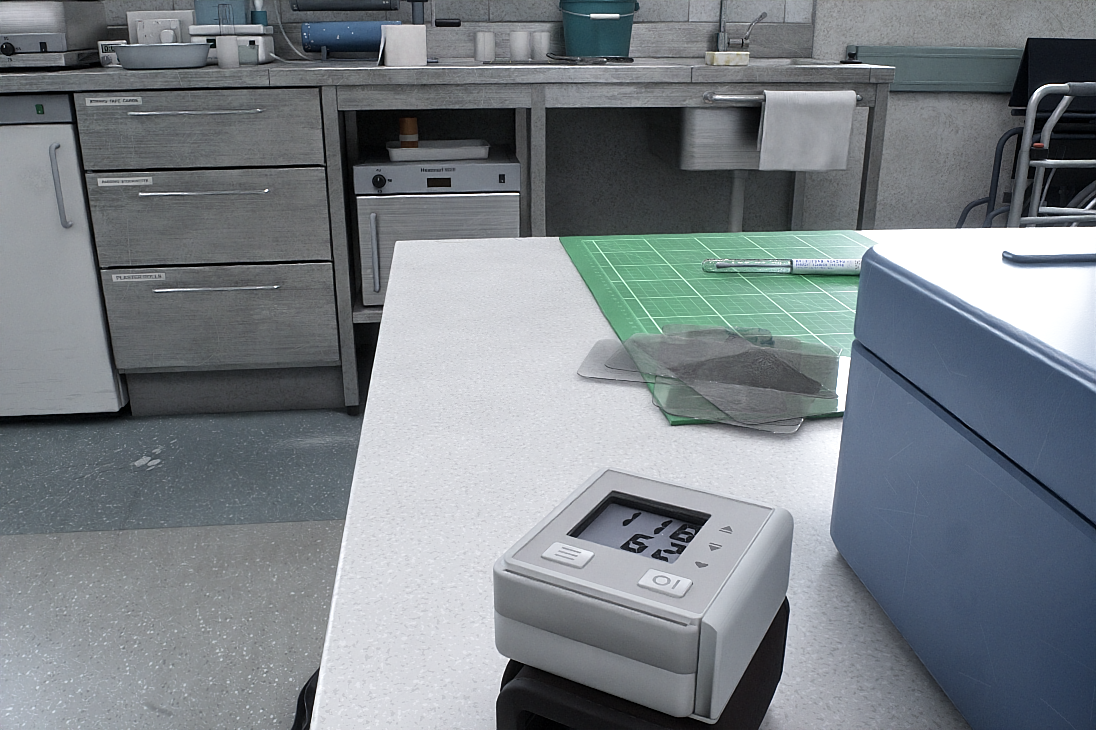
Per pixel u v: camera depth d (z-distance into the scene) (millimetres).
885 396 320
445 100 2279
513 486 430
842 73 2346
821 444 473
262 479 2180
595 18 2516
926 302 290
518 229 2450
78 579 1780
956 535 277
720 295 719
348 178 2819
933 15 2913
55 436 2401
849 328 642
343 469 2231
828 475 440
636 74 2291
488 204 2418
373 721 285
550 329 649
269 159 2277
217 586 1764
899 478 312
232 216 2313
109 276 2329
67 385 2425
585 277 768
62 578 1783
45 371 2405
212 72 2179
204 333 2406
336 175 2310
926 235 939
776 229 3098
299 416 2530
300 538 1932
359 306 2488
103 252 2307
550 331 645
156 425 2470
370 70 2219
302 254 2365
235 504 2066
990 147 3083
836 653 315
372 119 2834
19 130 2198
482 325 657
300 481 2172
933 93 2999
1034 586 239
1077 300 274
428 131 2865
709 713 216
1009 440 248
